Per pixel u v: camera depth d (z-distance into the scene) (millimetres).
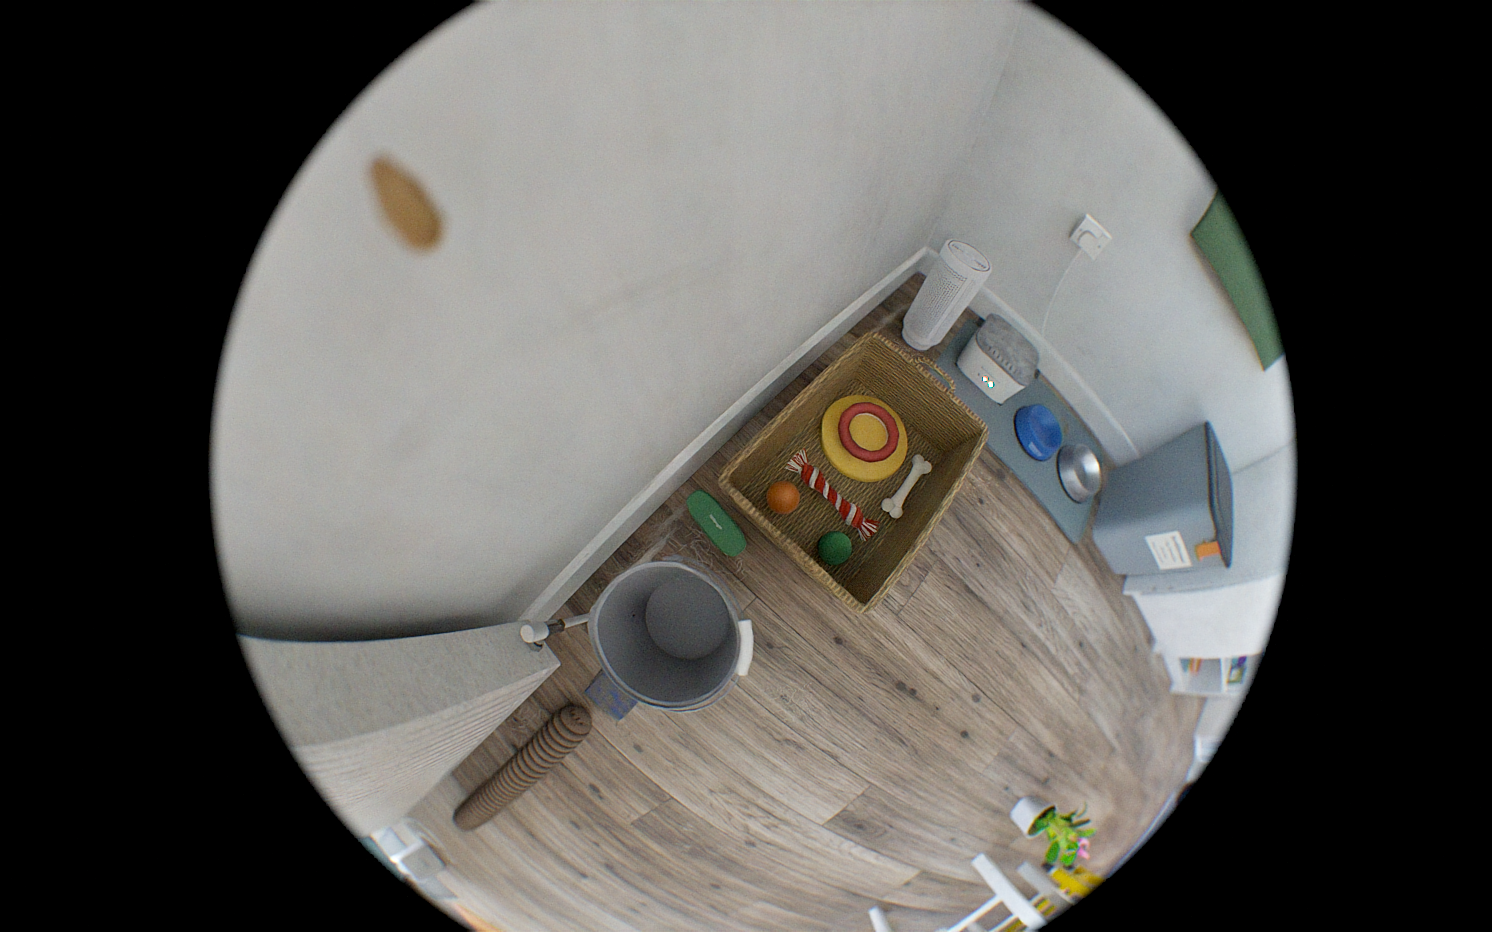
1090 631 526
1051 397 739
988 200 535
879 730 500
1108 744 380
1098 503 638
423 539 208
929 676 533
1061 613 552
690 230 237
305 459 76
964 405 532
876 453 621
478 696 226
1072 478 617
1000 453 679
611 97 99
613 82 90
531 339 200
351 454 111
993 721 483
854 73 162
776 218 299
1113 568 567
